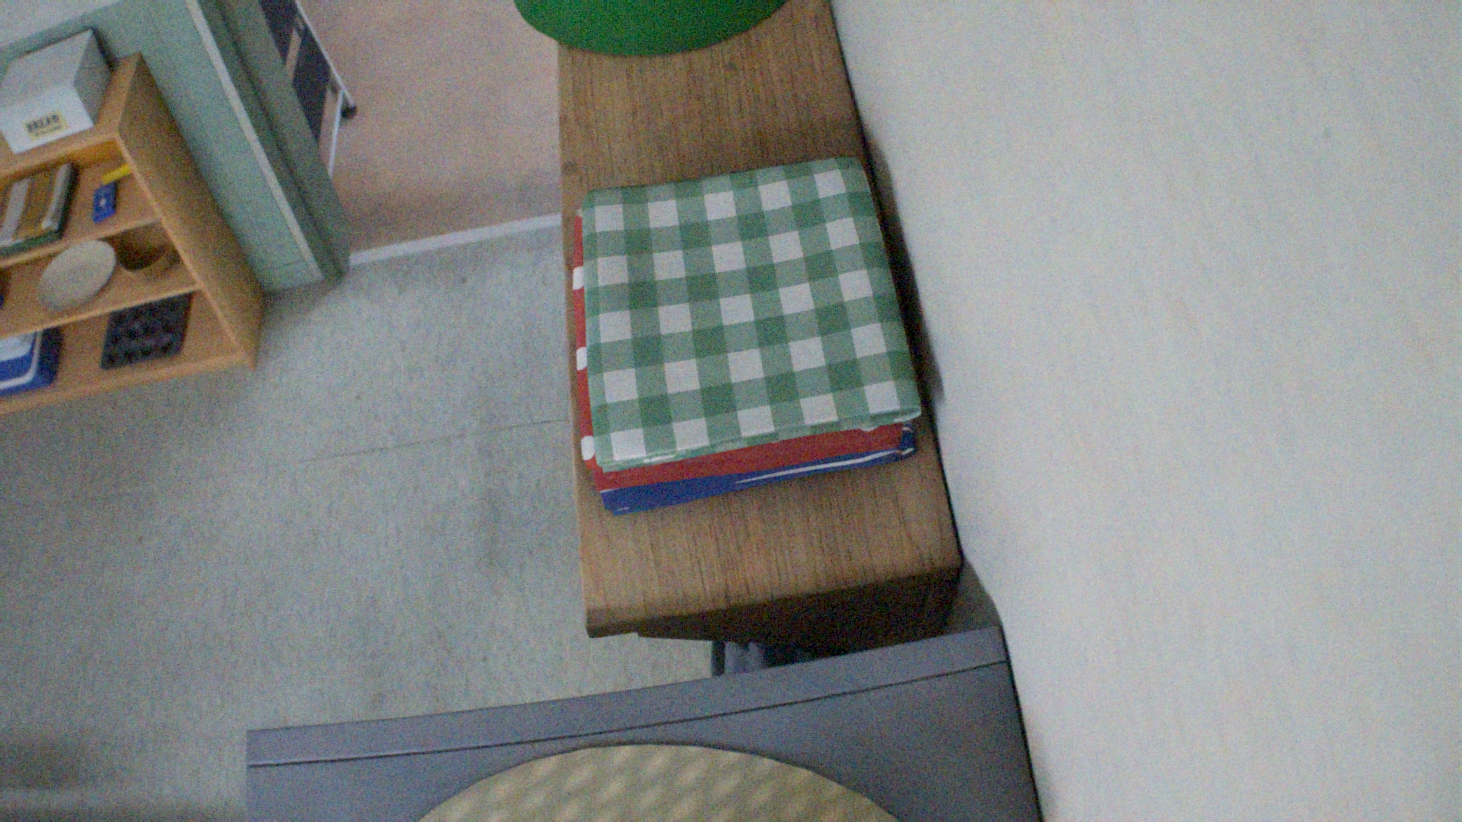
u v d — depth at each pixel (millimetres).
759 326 694
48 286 2565
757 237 728
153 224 2597
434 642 2475
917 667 578
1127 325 364
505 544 2590
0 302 2547
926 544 677
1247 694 293
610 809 540
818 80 864
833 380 670
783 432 659
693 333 693
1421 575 201
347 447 2726
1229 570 301
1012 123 463
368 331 2894
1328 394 236
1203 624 323
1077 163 391
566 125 850
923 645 584
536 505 2637
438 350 2857
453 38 3435
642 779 549
